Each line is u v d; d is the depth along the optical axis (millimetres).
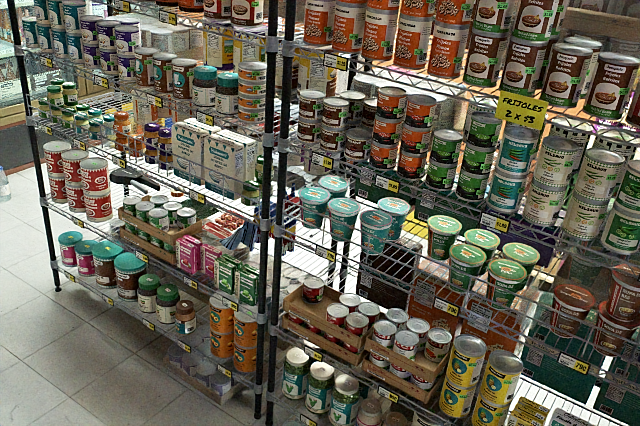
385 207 1731
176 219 2257
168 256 2204
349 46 1461
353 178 2116
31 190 3599
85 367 2406
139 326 2638
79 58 2093
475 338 1658
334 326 1841
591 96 1192
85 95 4008
